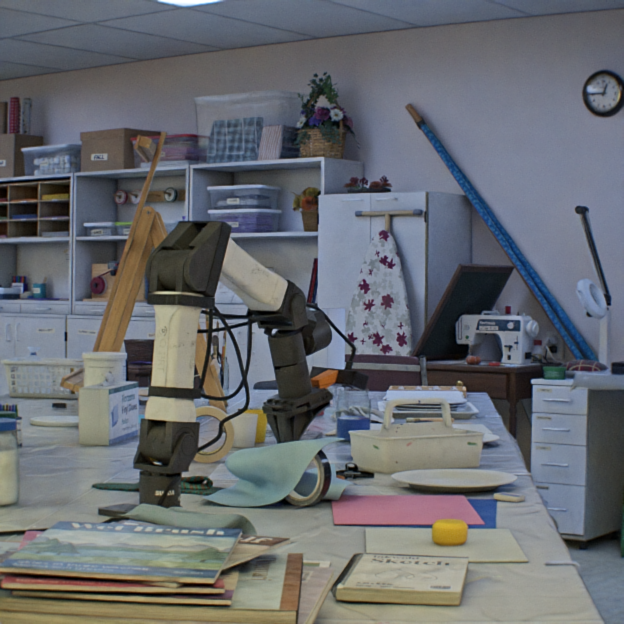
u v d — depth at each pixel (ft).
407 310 20.787
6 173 27.015
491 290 20.997
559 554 6.222
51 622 4.274
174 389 7.107
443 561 5.804
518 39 21.431
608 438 19.531
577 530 19.063
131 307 13.970
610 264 20.548
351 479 8.673
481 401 14.731
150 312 24.359
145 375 21.745
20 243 28.018
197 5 20.795
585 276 20.796
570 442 19.140
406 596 5.242
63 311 25.823
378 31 22.900
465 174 22.029
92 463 9.324
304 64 23.897
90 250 25.941
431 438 9.108
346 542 6.566
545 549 6.351
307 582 4.900
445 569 5.637
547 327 21.183
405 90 22.684
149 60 26.048
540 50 21.205
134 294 13.970
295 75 24.012
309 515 7.338
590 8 20.455
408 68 22.646
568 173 20.952
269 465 7.668
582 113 20.796
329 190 22.403
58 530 4.998
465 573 5.727
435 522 6.458
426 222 20.951
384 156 22.937
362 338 21.206
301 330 7.969
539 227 21.256
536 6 20.476
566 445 19.177
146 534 4.993
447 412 9.401
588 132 20.741
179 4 20.801
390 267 21.004
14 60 25.911
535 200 21.293
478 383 19.798
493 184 21.730
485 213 21.508
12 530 6.554
